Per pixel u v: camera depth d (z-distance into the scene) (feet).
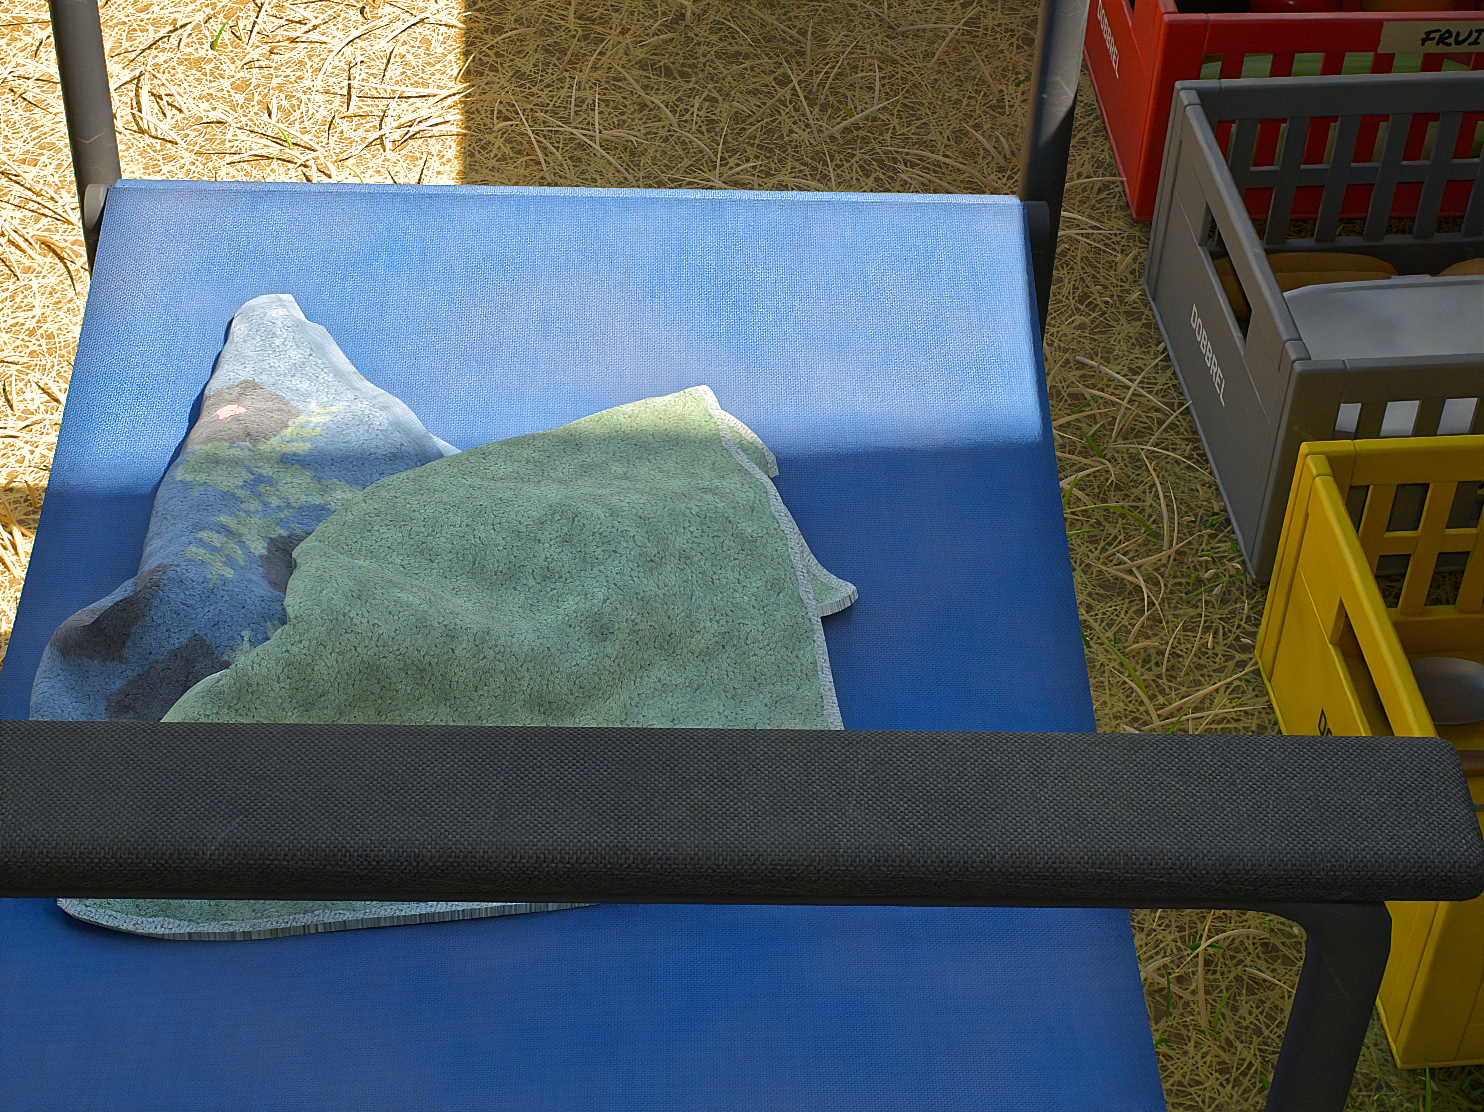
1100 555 5.504
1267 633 5.151
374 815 1.984
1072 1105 2.704
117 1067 2.706
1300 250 6.058
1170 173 5.834
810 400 3.540
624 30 6.899
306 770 2.015
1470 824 2.016
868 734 2.063
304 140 6.457
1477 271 5.943
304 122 6.553
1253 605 5.409
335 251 3.692
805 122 6.630
